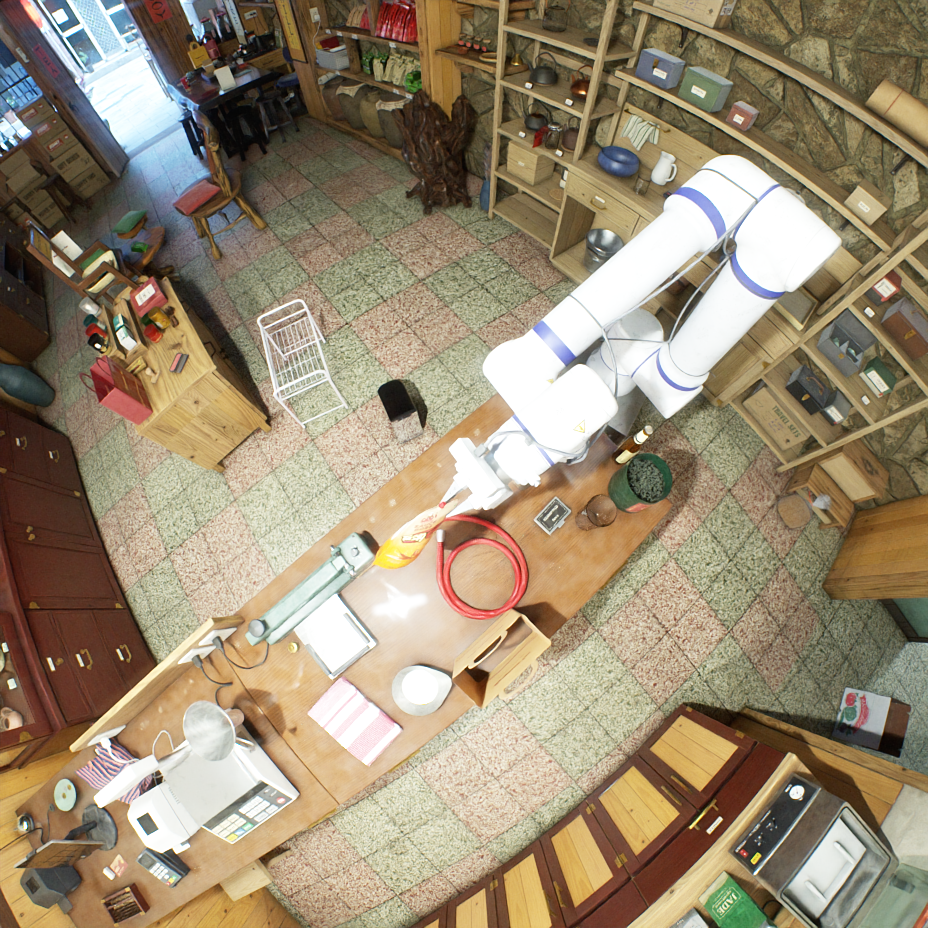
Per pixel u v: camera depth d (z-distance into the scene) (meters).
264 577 1.913
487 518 1.107
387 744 0.897
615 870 0.951
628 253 0.586
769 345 1.542
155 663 1.728
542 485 1.135
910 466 1.473
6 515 1.264
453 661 0.986
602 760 1.605
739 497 2.022
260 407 2.224
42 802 0.754
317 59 2.599
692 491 2.039
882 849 0.532
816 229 0.418
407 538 0.615
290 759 0.886
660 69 1.170
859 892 0.510
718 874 0.728
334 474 2.089
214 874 0.740
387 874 1.406
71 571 1.507
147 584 1.881
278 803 0.799
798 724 1.578
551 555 1.073
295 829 0.813
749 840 0.720
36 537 1.390
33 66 2.029
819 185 1.031
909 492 1.541
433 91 2.106
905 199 0.877
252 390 2.263
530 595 1.040
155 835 0.676
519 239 2.640
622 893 0.841
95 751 0.821
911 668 1.601
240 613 1.018
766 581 1.862
